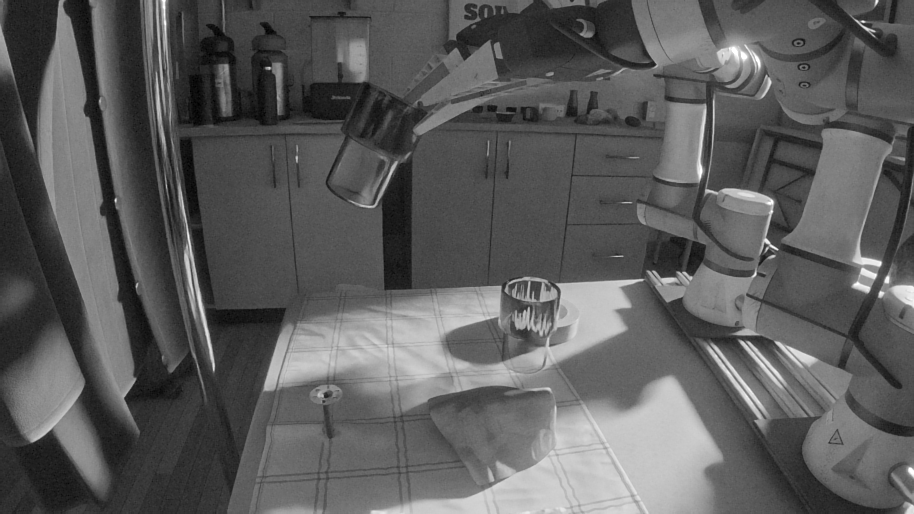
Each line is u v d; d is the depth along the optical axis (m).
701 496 0.460
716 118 2.886
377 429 0.536
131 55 0.536
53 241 0.372
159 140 0.445
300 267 2.018
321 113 2.010
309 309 0.797
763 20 0.250
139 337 0.642
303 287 2.054
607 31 0.307
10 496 1.087
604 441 0.539
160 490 1.224
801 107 0.319
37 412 0.341
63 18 0.402
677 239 2.996
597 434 0.550
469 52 0.548
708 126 0.690
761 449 0.522
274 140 1.808
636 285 0.950
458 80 0.377
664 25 0.279
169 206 0.471
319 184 1.906
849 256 0.427
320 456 0.496
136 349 0.623
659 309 0.857
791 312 0.449
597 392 0.627
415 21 2.372
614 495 0.464
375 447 0.515
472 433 0.497
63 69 0.412
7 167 0.306
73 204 0.463
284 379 0.617
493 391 0.540
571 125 2.156
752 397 0.585
